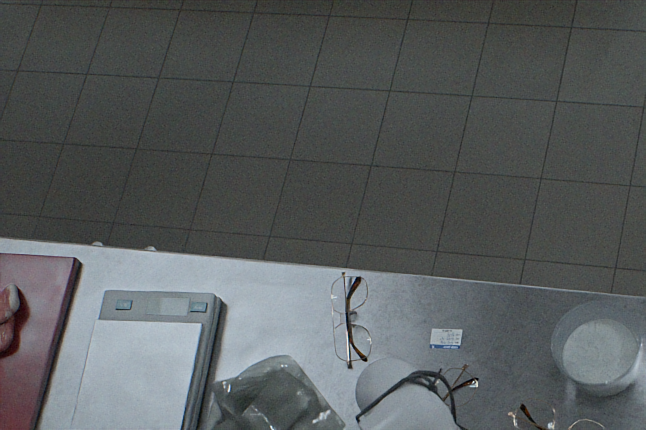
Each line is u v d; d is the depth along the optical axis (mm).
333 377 1846
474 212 2876
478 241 2851
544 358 1798
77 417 1851
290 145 3021
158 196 3041
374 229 2908
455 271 2837
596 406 1762
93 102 3166
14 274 1982
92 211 3061
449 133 2954
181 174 3050
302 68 3086
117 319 1905
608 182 2841
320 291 1894
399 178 2939
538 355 1801
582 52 2961
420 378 1460
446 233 2872
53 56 3237
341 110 3027
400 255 2874
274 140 3033
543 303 1825
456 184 2907
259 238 2954
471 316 1838
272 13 3156
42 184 3114
